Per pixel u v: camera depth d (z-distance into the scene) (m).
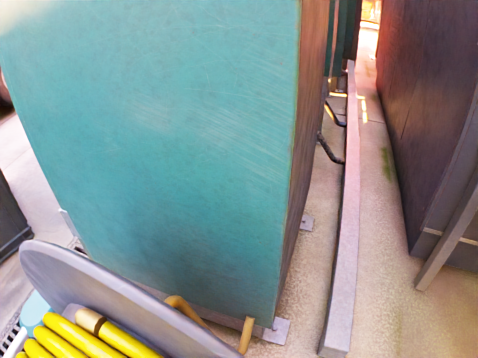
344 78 1.808
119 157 0.330
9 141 1.494
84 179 0.392
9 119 1.871
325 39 0.455
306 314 0.605
